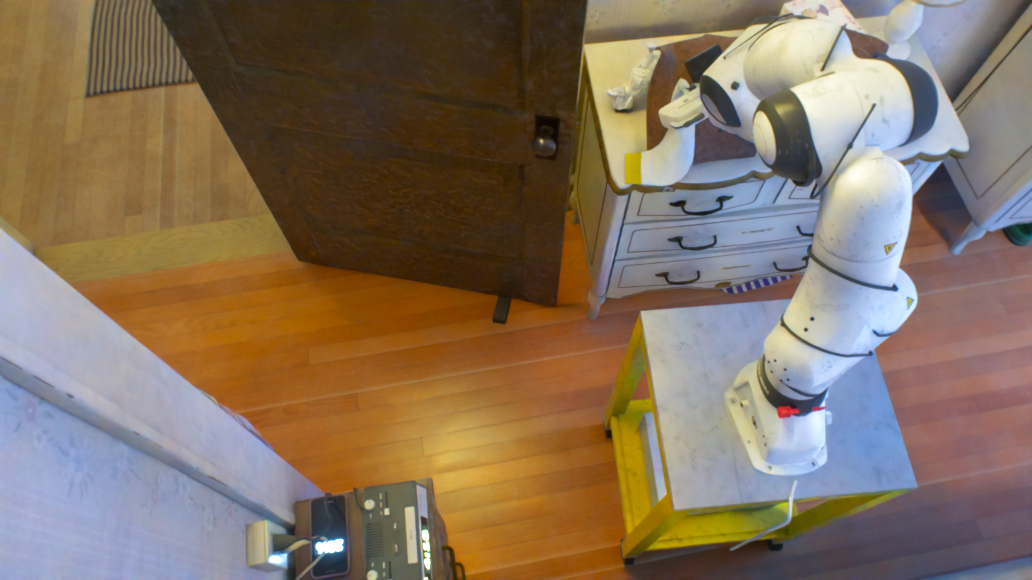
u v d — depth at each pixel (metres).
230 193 2.541
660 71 1.607
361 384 2.243
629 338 2.318
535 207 1.857
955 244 2.448
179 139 2.640
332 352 2.288
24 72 2.769
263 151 1.863
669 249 1.978
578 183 2.265
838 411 1.388
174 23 1.498
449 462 2.142
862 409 1.390
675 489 1.322
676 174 1.632
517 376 2.259
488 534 2.055
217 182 2.561
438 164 1.776
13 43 2.832
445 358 2.283
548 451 2.159
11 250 0.678
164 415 0.947
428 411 2.208
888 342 2.320
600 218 1.950
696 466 1.340
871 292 0.967
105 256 2.423
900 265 2.442
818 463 1.336
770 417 1.291
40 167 2.581
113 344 0.842
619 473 1.927
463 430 2.184
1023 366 2.289
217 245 2.445
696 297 2.383
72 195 2.532
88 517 0.766
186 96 2.726
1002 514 2.092
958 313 2.367
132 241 2.449
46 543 0.688
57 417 0.739
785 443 1.289
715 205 1.794
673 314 1.473
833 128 0.875
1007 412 2.224
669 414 1.383
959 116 2.331
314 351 2.289
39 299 0.710
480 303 2.367
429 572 1.384
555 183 1.747
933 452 2.168
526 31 1.342
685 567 2.022
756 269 2.155
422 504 1.428
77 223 2.483
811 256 0.978
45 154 2.606
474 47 1.403
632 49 1.812
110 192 2.538
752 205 1.835
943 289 2.404
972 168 2.311
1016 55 2.068
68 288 0.765
